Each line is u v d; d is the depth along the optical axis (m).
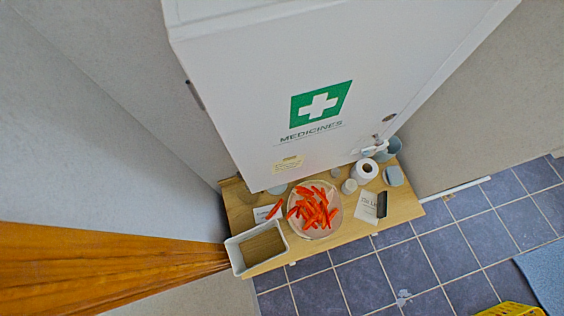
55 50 0.317
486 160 0.690
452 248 1.734
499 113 0.618
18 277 0.184
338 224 0.913
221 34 0.186
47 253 0.205
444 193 1.089
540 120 0.537
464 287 1.643
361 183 1.000
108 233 0.286
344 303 1.609
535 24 0.497
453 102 0.740
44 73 0.287
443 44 0.295
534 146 0.563
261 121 0.324
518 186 1.900
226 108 0.273
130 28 0.329
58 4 0.279
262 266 0.915
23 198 0.218
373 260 1.705
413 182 1.052
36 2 0.271
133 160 0.435
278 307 1.601
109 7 0.298
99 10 0.298
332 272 1.677
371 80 0.318
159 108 0.490
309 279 1.661
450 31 0.275
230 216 0.983
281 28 0.198
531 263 1.682
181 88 0.459
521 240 1.753
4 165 0.210
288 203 0.942
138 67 0.388
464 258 1.709
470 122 0.704
